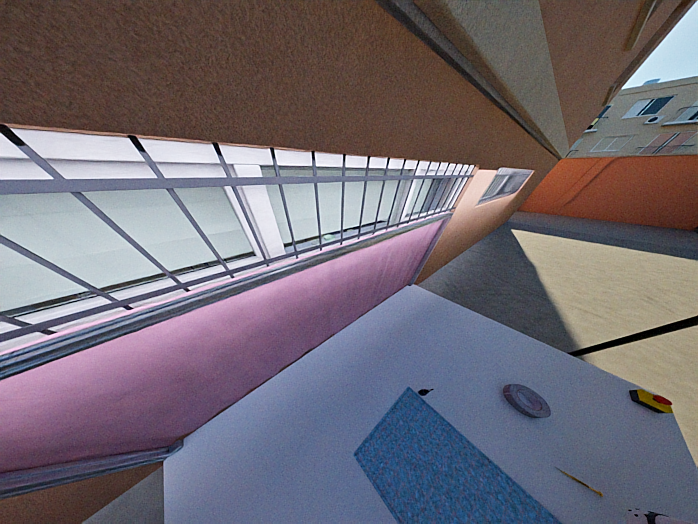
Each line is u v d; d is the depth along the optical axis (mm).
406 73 489
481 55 570
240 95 316
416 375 825
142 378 364
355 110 462
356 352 927
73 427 334
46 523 688
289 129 395
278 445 611
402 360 890
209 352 453
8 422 264
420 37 453
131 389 367
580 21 915
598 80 1952
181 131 299
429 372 837
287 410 700
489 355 918
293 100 368
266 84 328
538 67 844
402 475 550
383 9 370
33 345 222
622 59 2064
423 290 1418
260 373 722
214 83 290
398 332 1045
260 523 475
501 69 674
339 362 878
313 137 438
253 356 596
